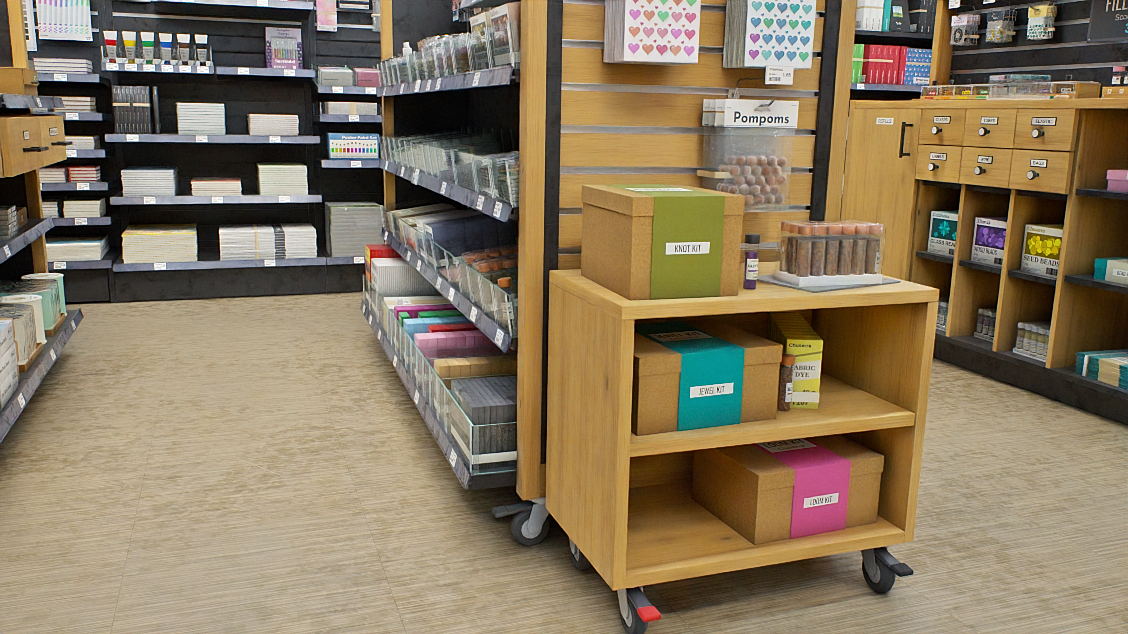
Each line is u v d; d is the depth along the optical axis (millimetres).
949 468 2338
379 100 4776
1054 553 1885
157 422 2560
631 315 1412
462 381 1999
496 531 1933
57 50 4253
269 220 4713
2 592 1652
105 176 4423
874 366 1741
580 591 1696
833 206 1906
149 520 1952
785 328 1719
